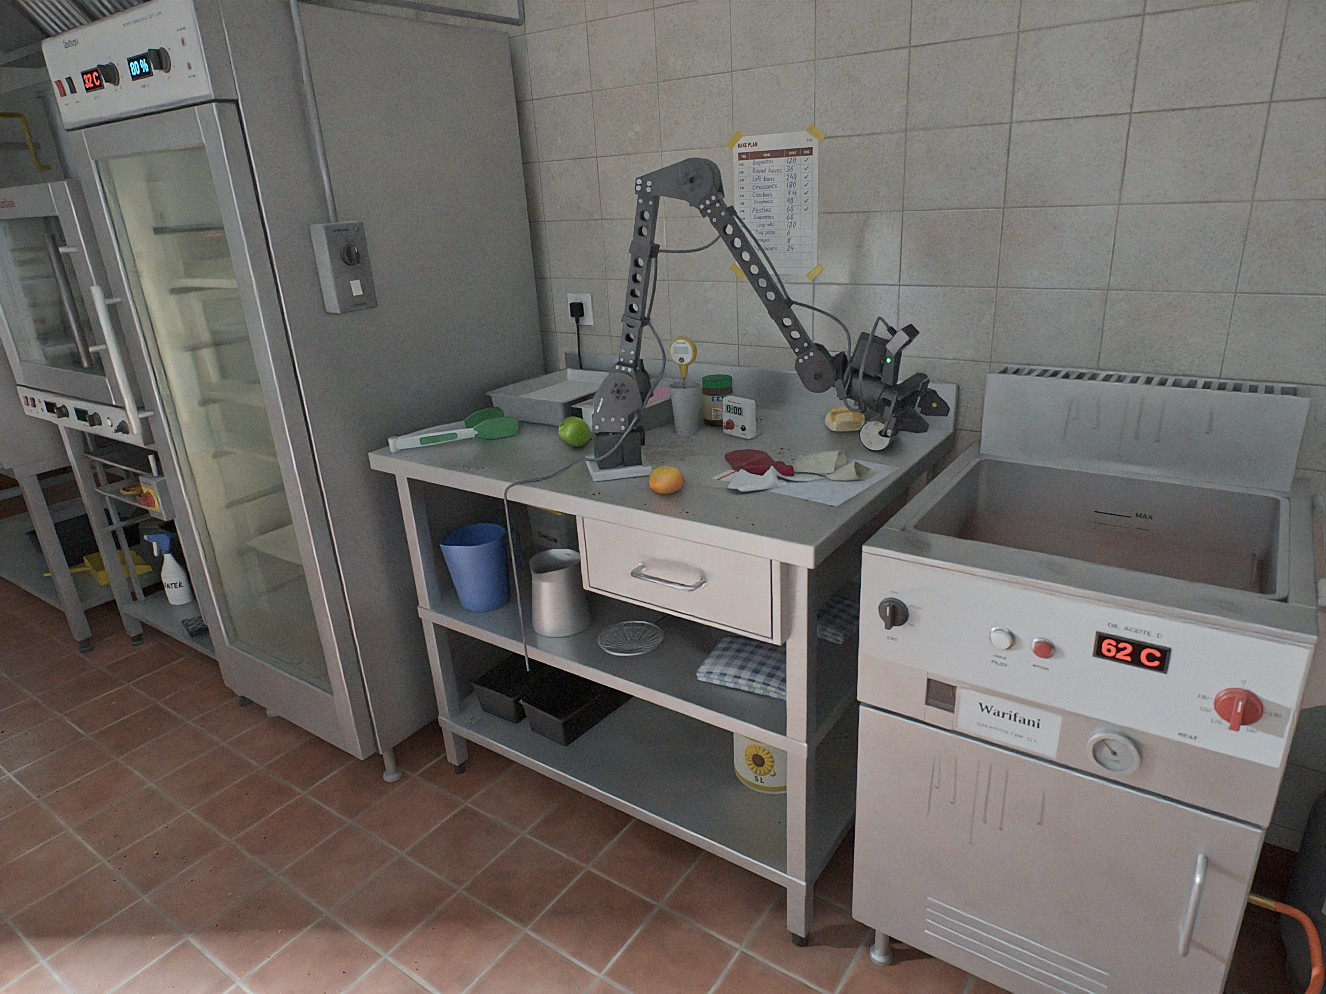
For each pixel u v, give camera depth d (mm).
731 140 1871
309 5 1636
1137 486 1465
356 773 2225
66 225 2012
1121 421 1471
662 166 1996
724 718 1548
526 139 2203
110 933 1769
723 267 1990
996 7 1498
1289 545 1183
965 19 1532
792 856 1570
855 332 1853
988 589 1170
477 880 1855
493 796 2111
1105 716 1132
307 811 2096
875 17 1618
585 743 2004
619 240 2138
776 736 1488
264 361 1713
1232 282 1431
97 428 2310
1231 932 1129
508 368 2239
